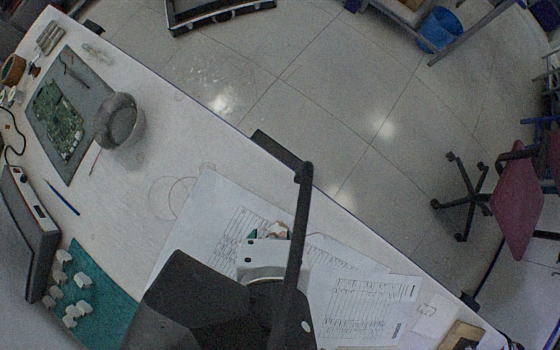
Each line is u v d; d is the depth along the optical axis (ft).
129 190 0.999
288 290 0.181
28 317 0.715
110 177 0.995
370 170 3.610
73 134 0.969
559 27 3.438
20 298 0.756
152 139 1.011
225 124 1.030
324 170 3.570
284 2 3.622
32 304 0.825
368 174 3.606
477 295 3.447
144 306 0.231
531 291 2.189
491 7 4.034
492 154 3.776
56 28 0.971
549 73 3.157
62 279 0.890
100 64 1.001
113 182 0.995
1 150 0.913
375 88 3.653
